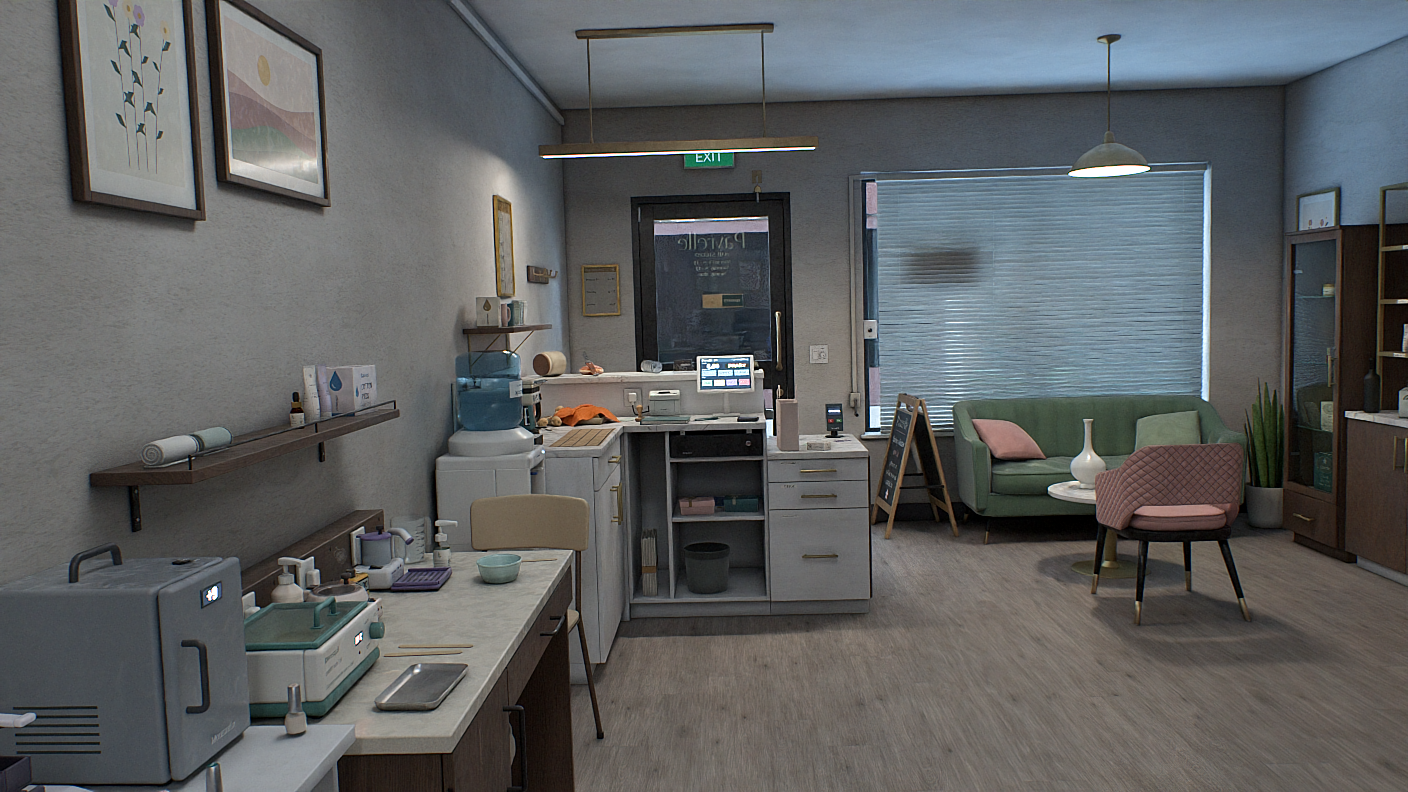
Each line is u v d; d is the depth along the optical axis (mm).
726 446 4839
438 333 3872
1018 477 6173
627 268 6936
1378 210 5809
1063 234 6906
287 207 2577
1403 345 5336
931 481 6787
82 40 1751
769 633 4682
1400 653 4190
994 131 6809
